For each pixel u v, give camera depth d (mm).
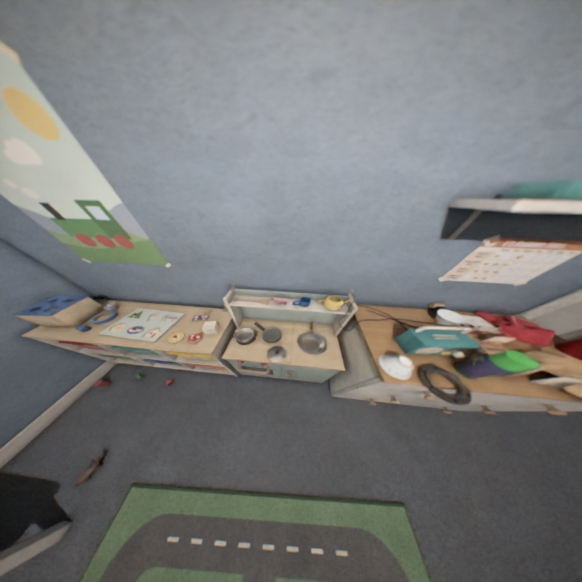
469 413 870
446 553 524
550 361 423
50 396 792
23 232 577
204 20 224
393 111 273
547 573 500
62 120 323
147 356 835
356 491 631
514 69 231
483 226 408
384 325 594
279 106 281
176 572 487
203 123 307
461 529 563
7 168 406
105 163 377
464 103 259
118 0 219
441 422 832
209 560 504
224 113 294
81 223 519
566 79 233
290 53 238
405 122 281
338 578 484
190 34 234
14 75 281
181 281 723
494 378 426
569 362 411
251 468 678
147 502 596
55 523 557
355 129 294
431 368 434
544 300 598
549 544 542
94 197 445
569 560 519
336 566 500
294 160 338
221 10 217
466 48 222
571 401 388
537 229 401
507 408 606
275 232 479
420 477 666
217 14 220
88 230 540
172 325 736
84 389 915
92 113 311
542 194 274
